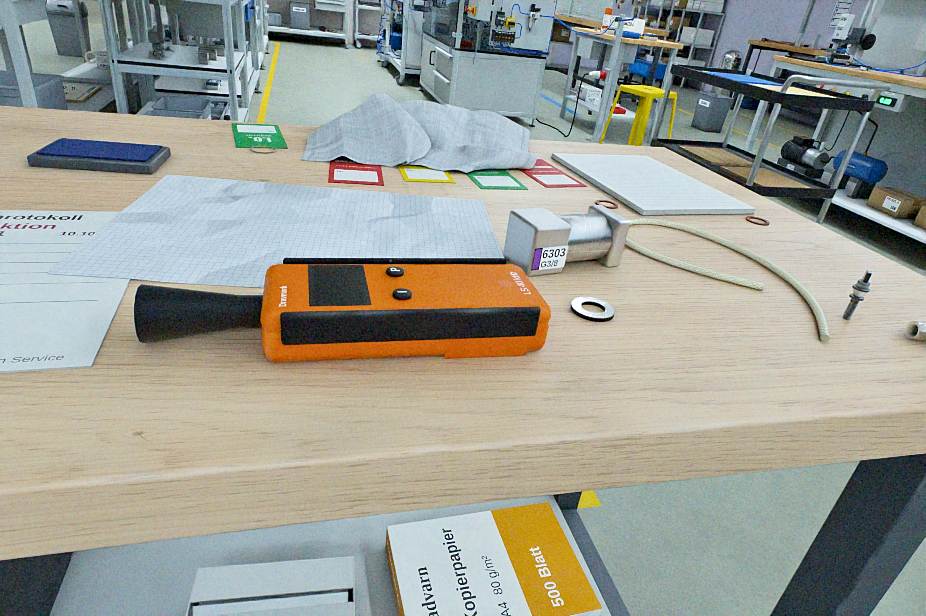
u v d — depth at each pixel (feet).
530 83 17.297
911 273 1.772
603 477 0.996
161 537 0.823
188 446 0.819
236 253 1.361
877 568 1.704
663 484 5.030
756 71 28.079
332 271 1.108
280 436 0.856
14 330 1.001
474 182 2.080
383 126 2.219
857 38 12.878
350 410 0.924
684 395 1.068
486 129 2.465
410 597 2.873
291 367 1.005
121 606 2.849
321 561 2.924
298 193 1.764
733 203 2.143
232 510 0.830
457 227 1.670
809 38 25.171
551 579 3.053
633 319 1.305
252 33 16.766
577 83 28.523
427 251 1.498
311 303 0.994
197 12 14.546
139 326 0.963
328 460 0.831
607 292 1.412
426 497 0.914
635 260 1.612
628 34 16.172
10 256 1.222
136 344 1.012
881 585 1.765
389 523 3.452
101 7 9.793
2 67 16.413
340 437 0.869
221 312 1.007
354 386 0.979
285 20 30.656
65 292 1.125
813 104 7.184
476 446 0.890
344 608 2.724
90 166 1.721
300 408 0.915
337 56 26.953
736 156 9.258
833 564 1.791
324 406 0.926
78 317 1.057
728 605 4.072
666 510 4.772
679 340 1.246
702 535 4.588
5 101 9.320
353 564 2.929
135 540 0.814
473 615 2.829
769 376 1.160
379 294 1.052
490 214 1.805
